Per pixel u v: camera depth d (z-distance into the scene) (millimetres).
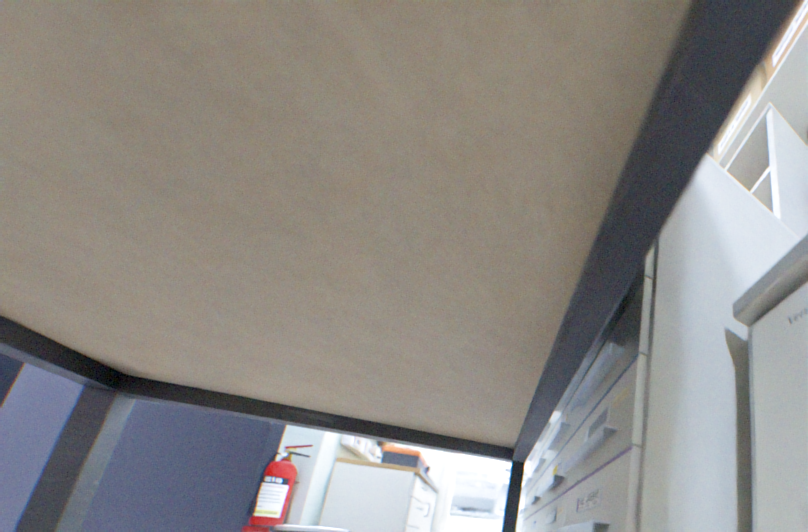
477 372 610
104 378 596
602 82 214
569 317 404
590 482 662
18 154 251
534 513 1443
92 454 597
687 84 187
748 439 615
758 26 162
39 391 1732
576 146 253
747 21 161
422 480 2241
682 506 502
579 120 236
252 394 717
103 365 590
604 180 278
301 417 786
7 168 261
